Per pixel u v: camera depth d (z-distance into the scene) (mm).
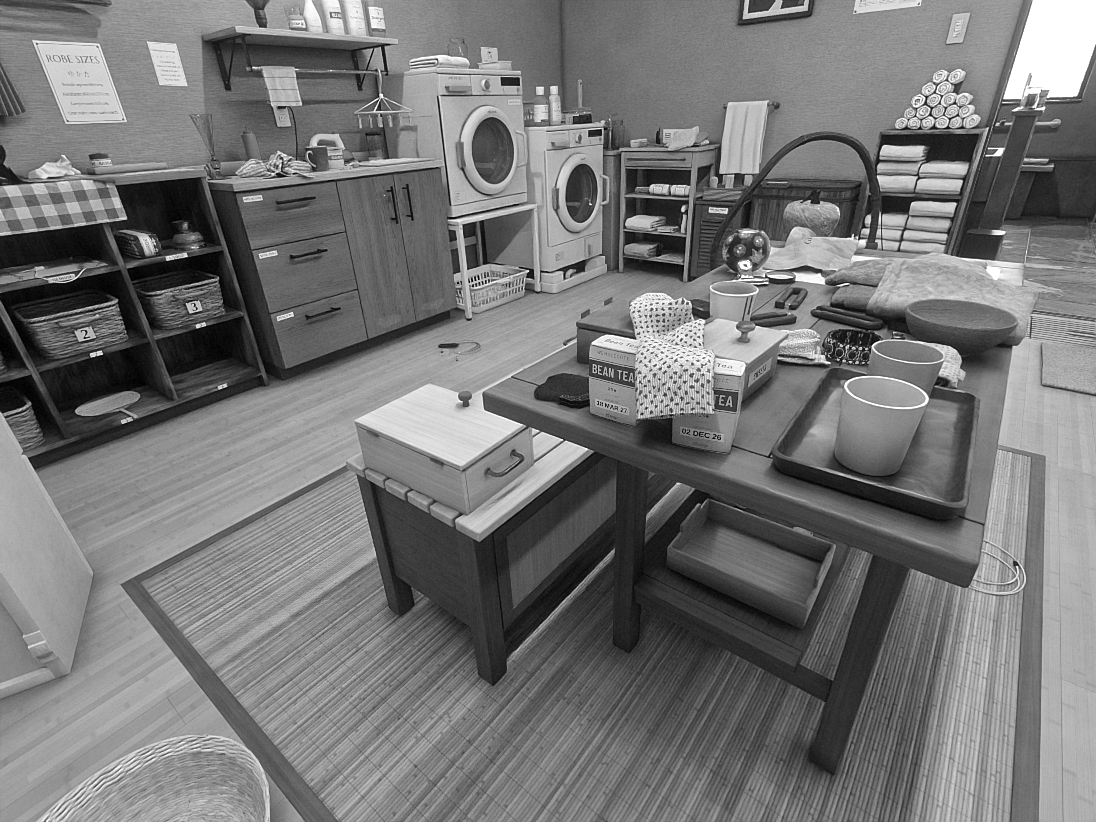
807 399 589
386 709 1098
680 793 943
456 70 2726
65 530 1378
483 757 1009
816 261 1102
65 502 1763
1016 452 1798
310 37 2347
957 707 1057
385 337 2916
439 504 977
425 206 2810
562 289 3641
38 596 1168
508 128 3045
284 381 2532
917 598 1290
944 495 464
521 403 655
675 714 1066
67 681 1184
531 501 1061
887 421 460
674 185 3551
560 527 1176
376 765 1004
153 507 1721
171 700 1134
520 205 3361
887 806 913
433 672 1169
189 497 1760
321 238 2426
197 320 2218
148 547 1556
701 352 526
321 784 979
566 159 3397
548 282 3597
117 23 2083
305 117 2704
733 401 513
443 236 2952
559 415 625
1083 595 1278
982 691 1082
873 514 454
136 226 2279
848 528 454
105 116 2126
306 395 2391
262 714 1100
